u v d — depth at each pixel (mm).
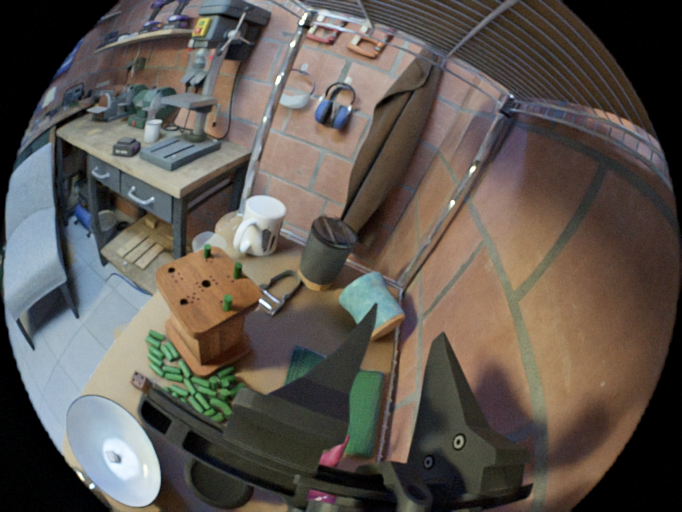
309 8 334
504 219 336
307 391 70
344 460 293
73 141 675
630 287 95
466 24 169
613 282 117
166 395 66
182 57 865
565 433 101
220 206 1315
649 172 69
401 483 56
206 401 281
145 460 169
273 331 419
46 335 616
